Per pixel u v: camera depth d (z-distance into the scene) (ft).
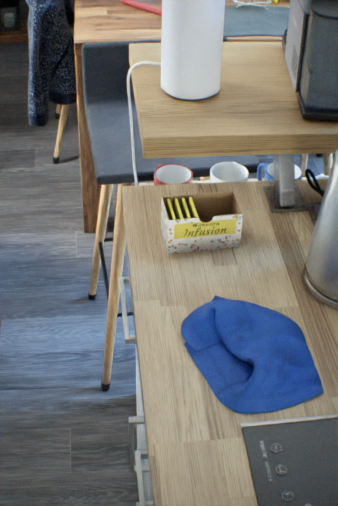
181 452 3.075
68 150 10.555
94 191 8.693
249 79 4.521
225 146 4.012
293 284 3.931
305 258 4.104
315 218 4.369
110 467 6.421
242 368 3.422
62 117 9.915
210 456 3.061
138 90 4.365
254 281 3.945
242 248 4.161
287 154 4.424
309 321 3.712
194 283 3.923
